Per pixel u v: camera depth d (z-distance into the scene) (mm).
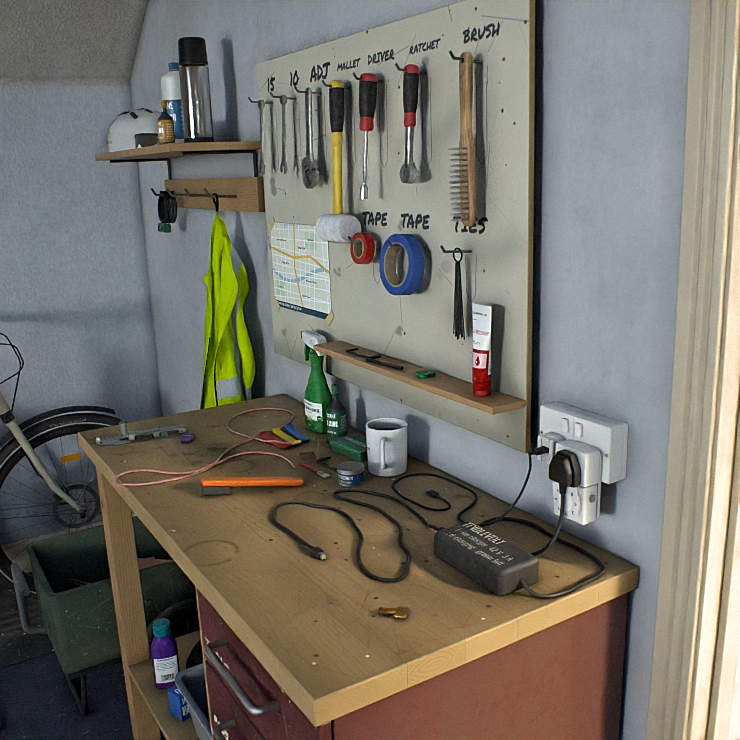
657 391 1103
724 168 951
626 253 1111
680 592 1104
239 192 2174
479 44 1250
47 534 3085
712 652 1128
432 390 1391
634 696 1229
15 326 2882
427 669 987
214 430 1877
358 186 1624
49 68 2733
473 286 1361
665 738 1168
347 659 981
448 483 1517
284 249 1958
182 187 2556
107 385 3103
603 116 1106
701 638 1105
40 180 2832
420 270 1433
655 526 1143
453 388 1374
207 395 2311
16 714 2236
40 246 2875
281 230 1956
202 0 2237
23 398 2945
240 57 2080
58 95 2807
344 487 1516
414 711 1004
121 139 2378
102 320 3045
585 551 1219
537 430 1328
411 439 1665
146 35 2691
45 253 2889
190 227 2605
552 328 1260
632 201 1088
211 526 1367
